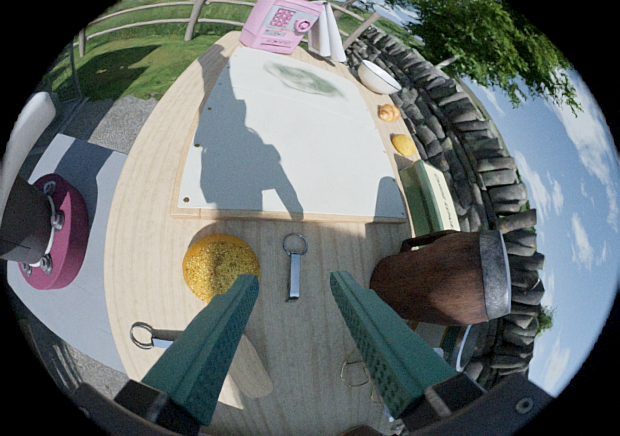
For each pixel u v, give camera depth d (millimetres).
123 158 169
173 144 168
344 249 241
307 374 166
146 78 758
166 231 148
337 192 236
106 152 153
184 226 158
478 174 706
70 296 84
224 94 195
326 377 174
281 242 203
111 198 154
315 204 214
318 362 178
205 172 162
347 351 199
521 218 508
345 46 1493
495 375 372
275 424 116
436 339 194
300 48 393
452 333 181
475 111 647
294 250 208
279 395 141
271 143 209
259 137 203
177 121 175
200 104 178
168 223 151
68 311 72
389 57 1142
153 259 135
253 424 106
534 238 439
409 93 1028
